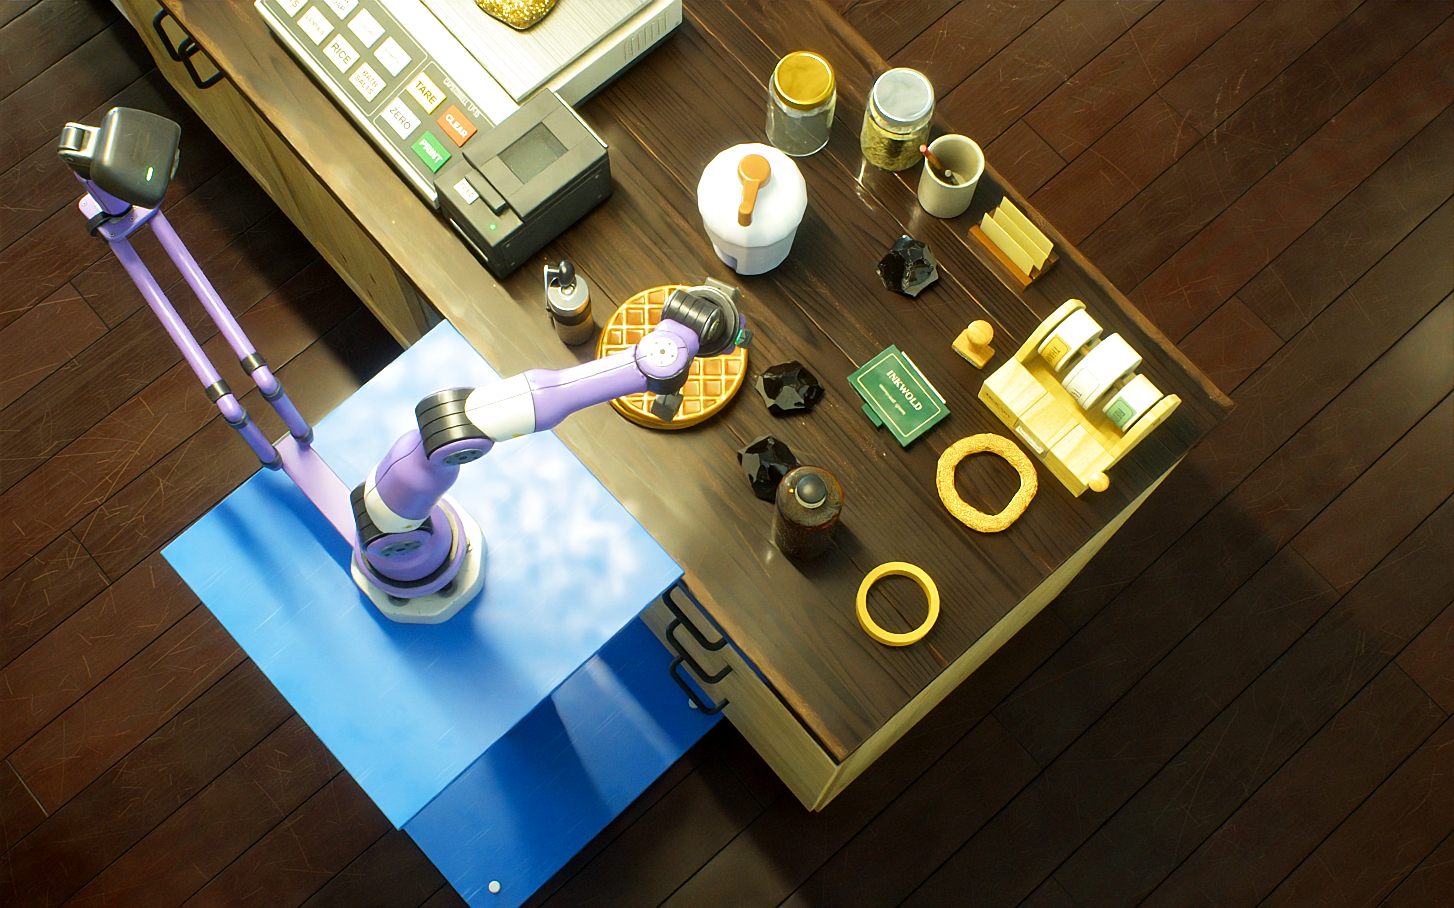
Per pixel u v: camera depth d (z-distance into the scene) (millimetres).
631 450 2049
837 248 2129
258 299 3097
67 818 2822
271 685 2888
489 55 2075
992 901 2786
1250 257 3127
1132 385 1967
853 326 2098
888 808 2829
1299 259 3126
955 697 2885
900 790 2838
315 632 1944
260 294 3100
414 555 1795
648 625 2799
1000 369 2026
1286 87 3232
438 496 1651
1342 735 2868
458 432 1542
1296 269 3120
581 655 1937
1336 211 3155
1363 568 2954
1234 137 3200
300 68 2202
